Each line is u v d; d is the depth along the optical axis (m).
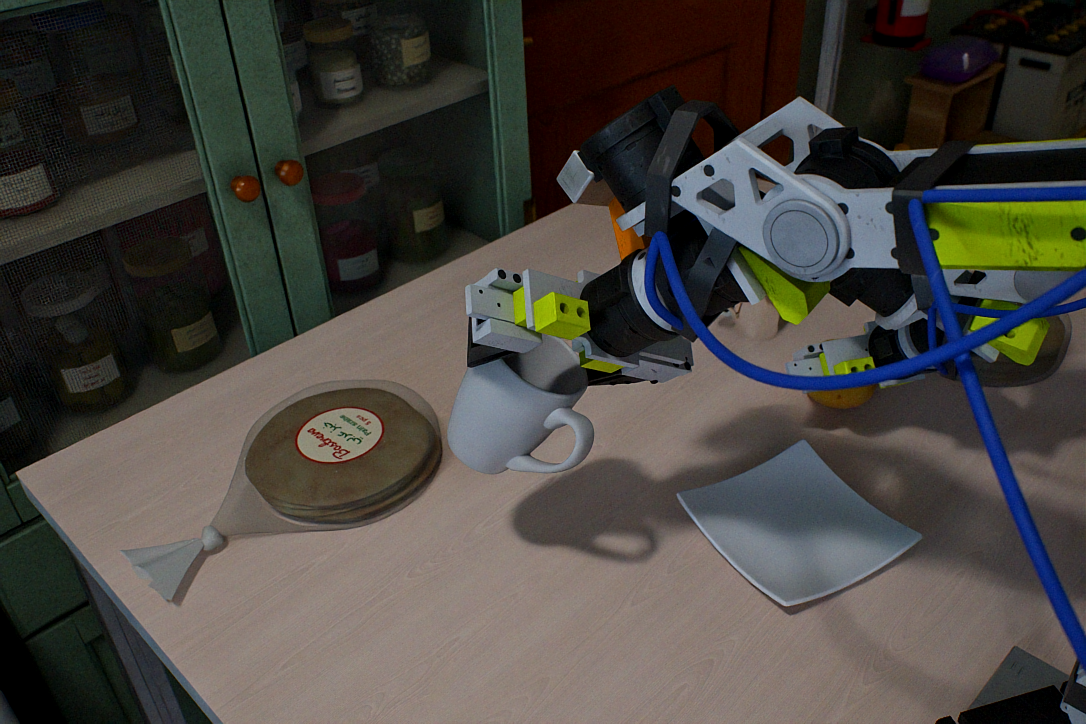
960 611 0.786
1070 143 0.458
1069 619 0.354
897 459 0.942
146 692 1.153
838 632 0.774
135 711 1.345
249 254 1.178
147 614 0.819
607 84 1.969
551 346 0.748
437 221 1.393
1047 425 0.975
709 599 0.807
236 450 0.994
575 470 0.948
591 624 0.791
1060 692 0.707
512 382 0.678
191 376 1.201
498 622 0.796
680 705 0.725
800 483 0.908
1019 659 0.732
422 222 1.373
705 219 0.529
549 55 1.833
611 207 0.631
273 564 0.860
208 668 0.770
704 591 0.815
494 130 1.393
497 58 1.337
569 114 1.942
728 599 0.807
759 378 0.425
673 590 0.817
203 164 1.095
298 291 1.252
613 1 1.886
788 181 0.486
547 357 0.752
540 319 0.603
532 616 0.800
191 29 1.021
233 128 1.099
